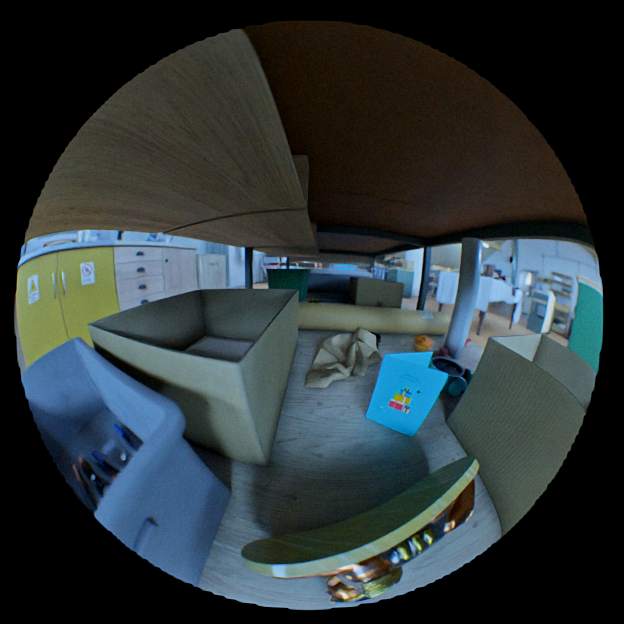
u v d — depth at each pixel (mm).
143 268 1011
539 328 1099
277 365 244
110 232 608
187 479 64
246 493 123
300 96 109
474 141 84
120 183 82
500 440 81
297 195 273
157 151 72
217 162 136
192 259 1732
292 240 816
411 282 3594
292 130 200
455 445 159
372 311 661
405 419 215
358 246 1784
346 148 252
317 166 343
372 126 166
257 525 81
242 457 162
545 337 129
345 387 362
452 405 254
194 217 328
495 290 1120
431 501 55
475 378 173
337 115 152
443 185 287
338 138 220
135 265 921
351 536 51
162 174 118
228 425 138
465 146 112
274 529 79
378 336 542
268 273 1236
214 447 162
